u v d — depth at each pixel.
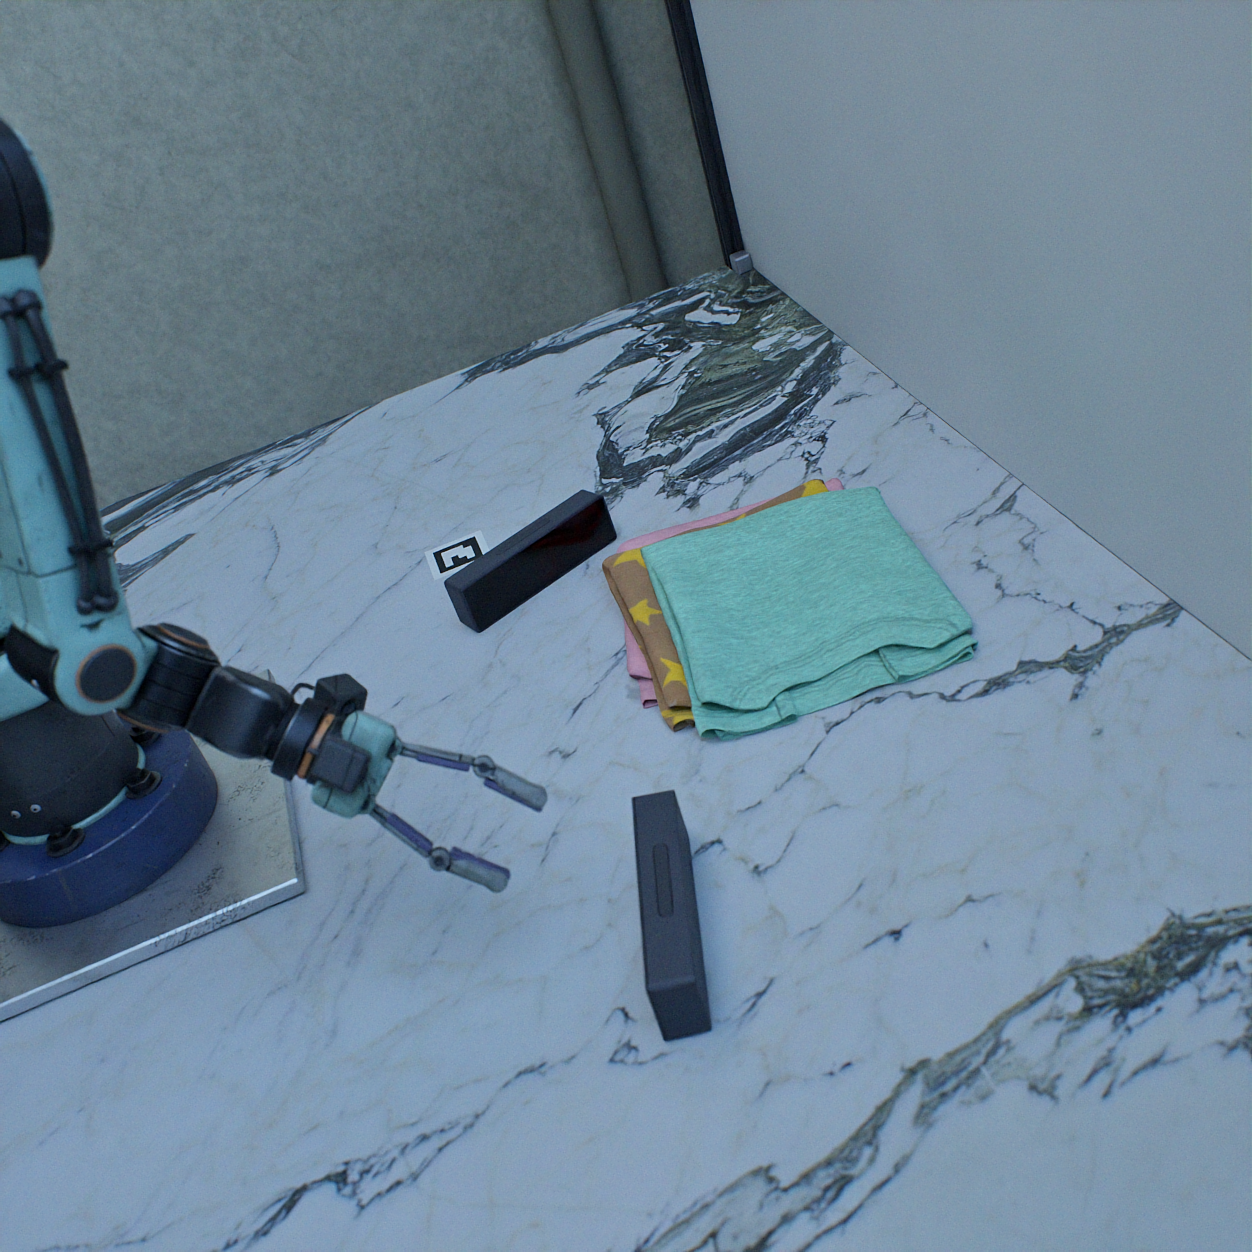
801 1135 0.693
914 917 0.778
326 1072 0.809
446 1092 0.773
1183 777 0.805
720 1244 0.661
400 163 2.064
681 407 1.336
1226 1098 0.652
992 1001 0.723
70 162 1.963
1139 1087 0.666
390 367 2.217
